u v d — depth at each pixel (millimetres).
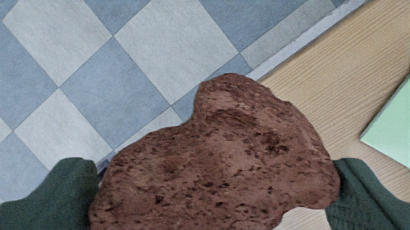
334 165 132
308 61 430
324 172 116
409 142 424
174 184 113
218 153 110
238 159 113
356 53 415
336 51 419
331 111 443
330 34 415
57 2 1317
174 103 1345
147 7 1250
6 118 1538
